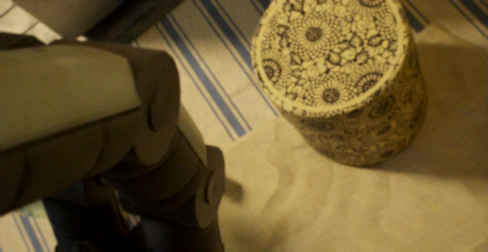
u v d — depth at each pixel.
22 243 0.458
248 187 0.414
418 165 0.383
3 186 0.072
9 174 0.072
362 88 0.321
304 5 0.346
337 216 0.388
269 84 0.338
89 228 0.147
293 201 0.400
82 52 0.094
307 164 0.406
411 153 0.386
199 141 0.127
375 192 0.387
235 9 0.457
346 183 0.394
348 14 0.336
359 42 0.329
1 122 0.071
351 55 0.328
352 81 0.323
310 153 0.407
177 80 0.111
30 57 0.084
